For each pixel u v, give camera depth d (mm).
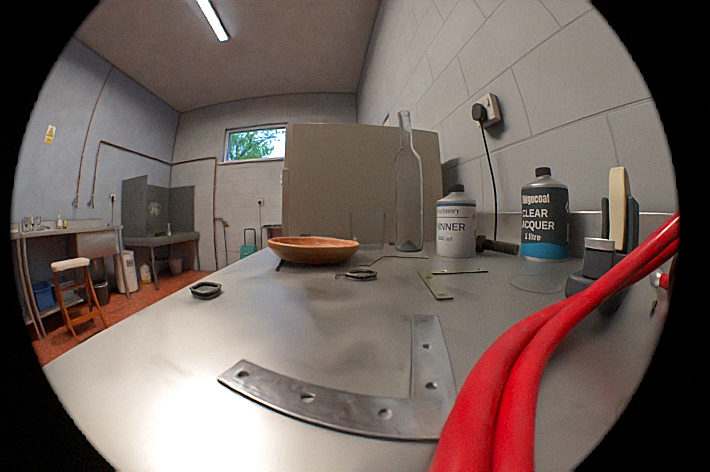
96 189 1276
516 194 416
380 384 71
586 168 195
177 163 2948
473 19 361
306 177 643
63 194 692
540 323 71
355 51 2086
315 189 648
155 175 2543
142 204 1841
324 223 655
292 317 138
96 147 1139
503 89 380
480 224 555
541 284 152
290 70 2437
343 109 3193
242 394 58
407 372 78
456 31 476
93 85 678
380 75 1624
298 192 644
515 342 63
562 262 212
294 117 3135
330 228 657
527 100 311
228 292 176
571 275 103
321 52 2093
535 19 151
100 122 1082
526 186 263
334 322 132
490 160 506
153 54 1189
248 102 3045
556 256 214
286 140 656
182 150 2976
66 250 758
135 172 2036
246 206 3148
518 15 191
